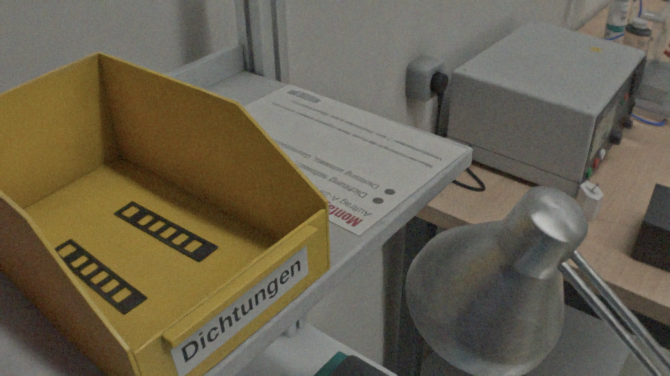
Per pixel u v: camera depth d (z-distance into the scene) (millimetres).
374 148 515
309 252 365
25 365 324
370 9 968
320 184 472
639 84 1295
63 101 445
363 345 1429
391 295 1454
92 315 276
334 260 400
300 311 377
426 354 1855
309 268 372
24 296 372
